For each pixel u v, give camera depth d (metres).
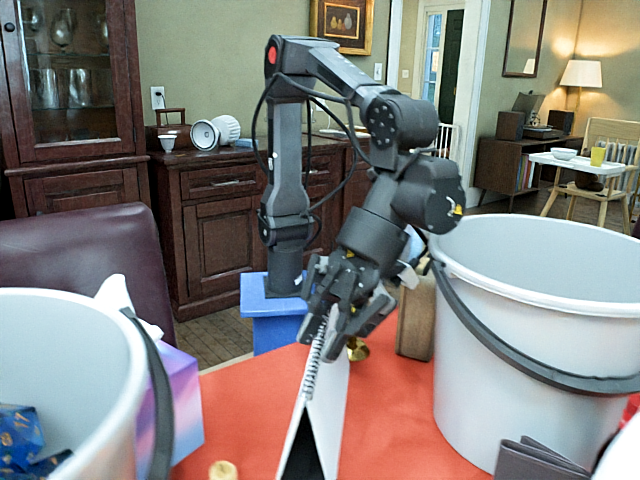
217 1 2.461
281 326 0.838
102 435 0.233
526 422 0.471
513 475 0.424
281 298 0.842
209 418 0.600
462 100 4.156
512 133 4.136
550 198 2.890
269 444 0.561
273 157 0.780
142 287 0.694
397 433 0.585
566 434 0.466
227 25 2.535
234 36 2.578
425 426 0.598
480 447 0.516
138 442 0.472
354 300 0.528
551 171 4.684
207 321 2.343
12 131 1.754
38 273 0.609
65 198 1.944
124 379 0.342
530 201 4.822
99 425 0.391
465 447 0.535
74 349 0.383
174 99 2.467
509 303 0.436
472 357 0.489
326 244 2.811
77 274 0.638
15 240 0.597
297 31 2.821
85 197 1.995
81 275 0.641
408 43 6.804
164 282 0.722
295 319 0.838
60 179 1.906
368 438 0.576
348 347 0.739
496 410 0.485
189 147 2.347
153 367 0.342
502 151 4.162
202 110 2.584
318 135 2.881
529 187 4.422
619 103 4.833
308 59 0.641
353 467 0.532
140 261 0.692
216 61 2.554
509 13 4.125
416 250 3.374
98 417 0.390
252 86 2.736
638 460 0.298
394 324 0.842
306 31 2.861
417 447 0.563
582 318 0.409
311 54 0.632
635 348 0.425
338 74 0.583
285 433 0.580
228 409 0.618
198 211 2.219
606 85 4.895
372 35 3.198
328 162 2.654
